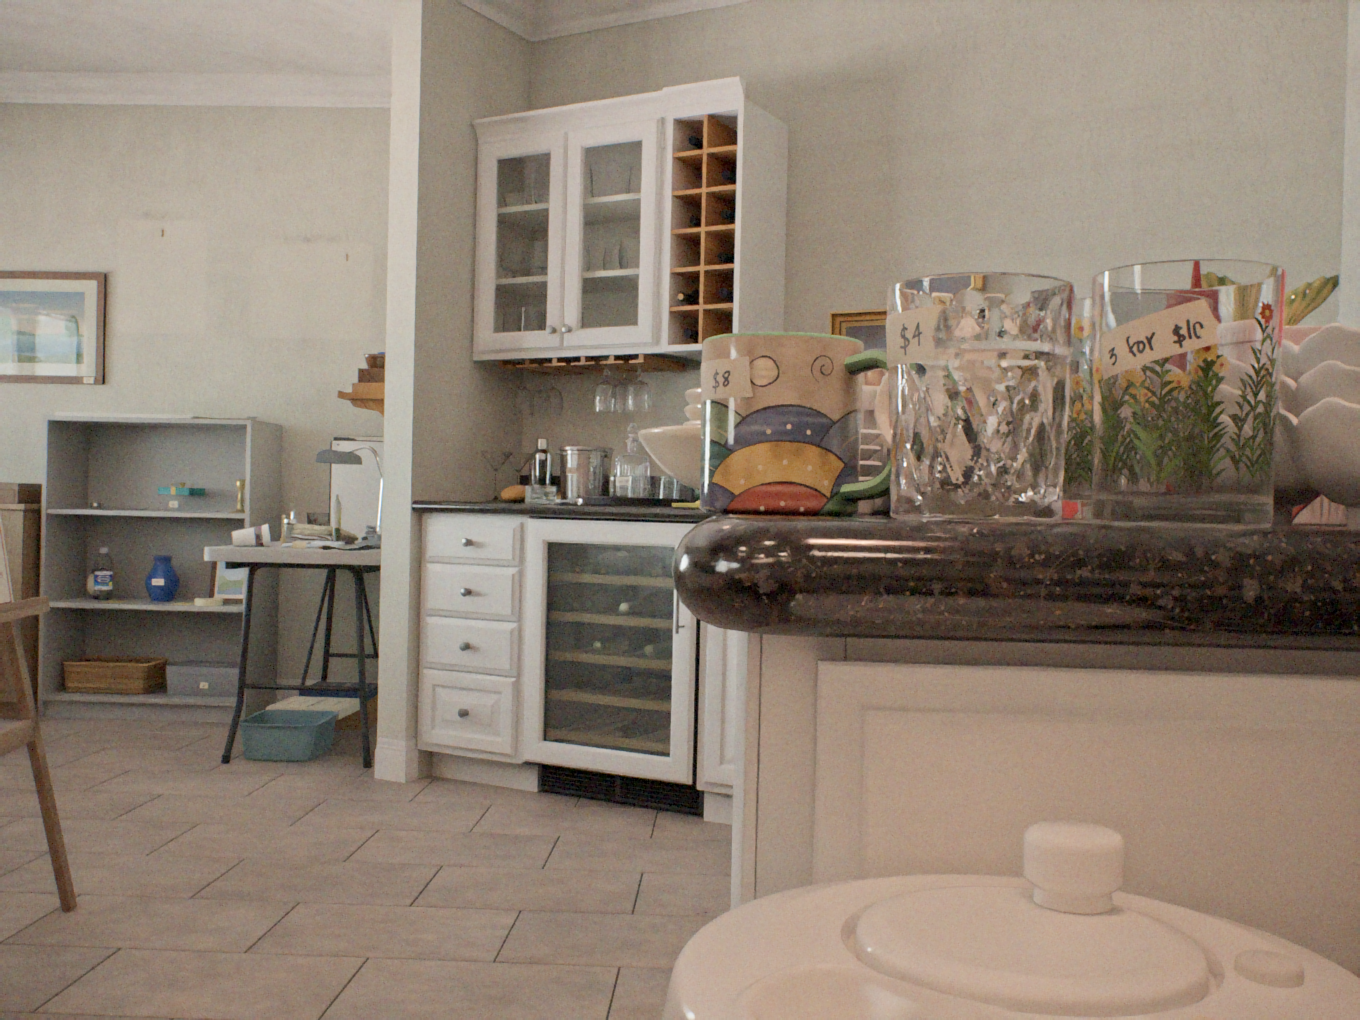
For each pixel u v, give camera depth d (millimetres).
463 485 4446
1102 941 397
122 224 5600
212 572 5430
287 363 5579
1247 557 514
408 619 4218
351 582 5576
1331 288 1238
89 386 5611
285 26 4932
